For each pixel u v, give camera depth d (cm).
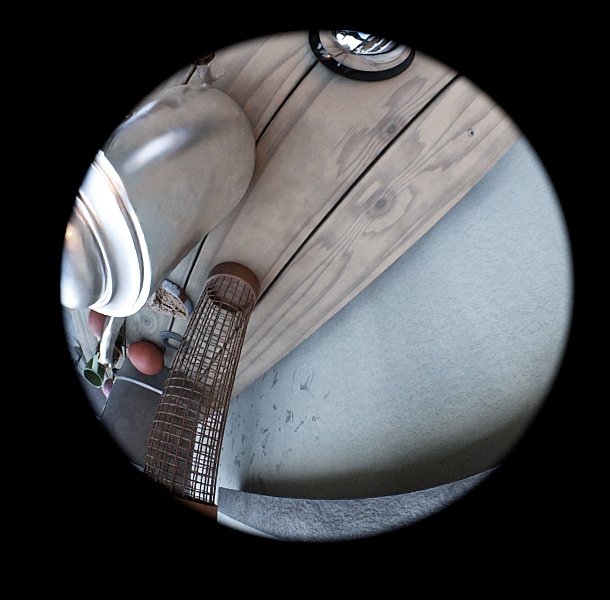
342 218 23.5
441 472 15.3
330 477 25.2
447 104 15.2
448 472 14.8
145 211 7.1
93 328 28.9
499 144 16.7
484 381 17.1
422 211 22.5
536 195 18.1
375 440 23.6
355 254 26.2
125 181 6.1
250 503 26.8
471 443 14.9
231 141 12.6
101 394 237.4
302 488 27.6
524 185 19.9
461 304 23.2
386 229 24.1
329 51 11.8
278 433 40.6
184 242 10.7
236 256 26.6
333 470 25.6
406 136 17.8
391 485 18.4
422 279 30.0
